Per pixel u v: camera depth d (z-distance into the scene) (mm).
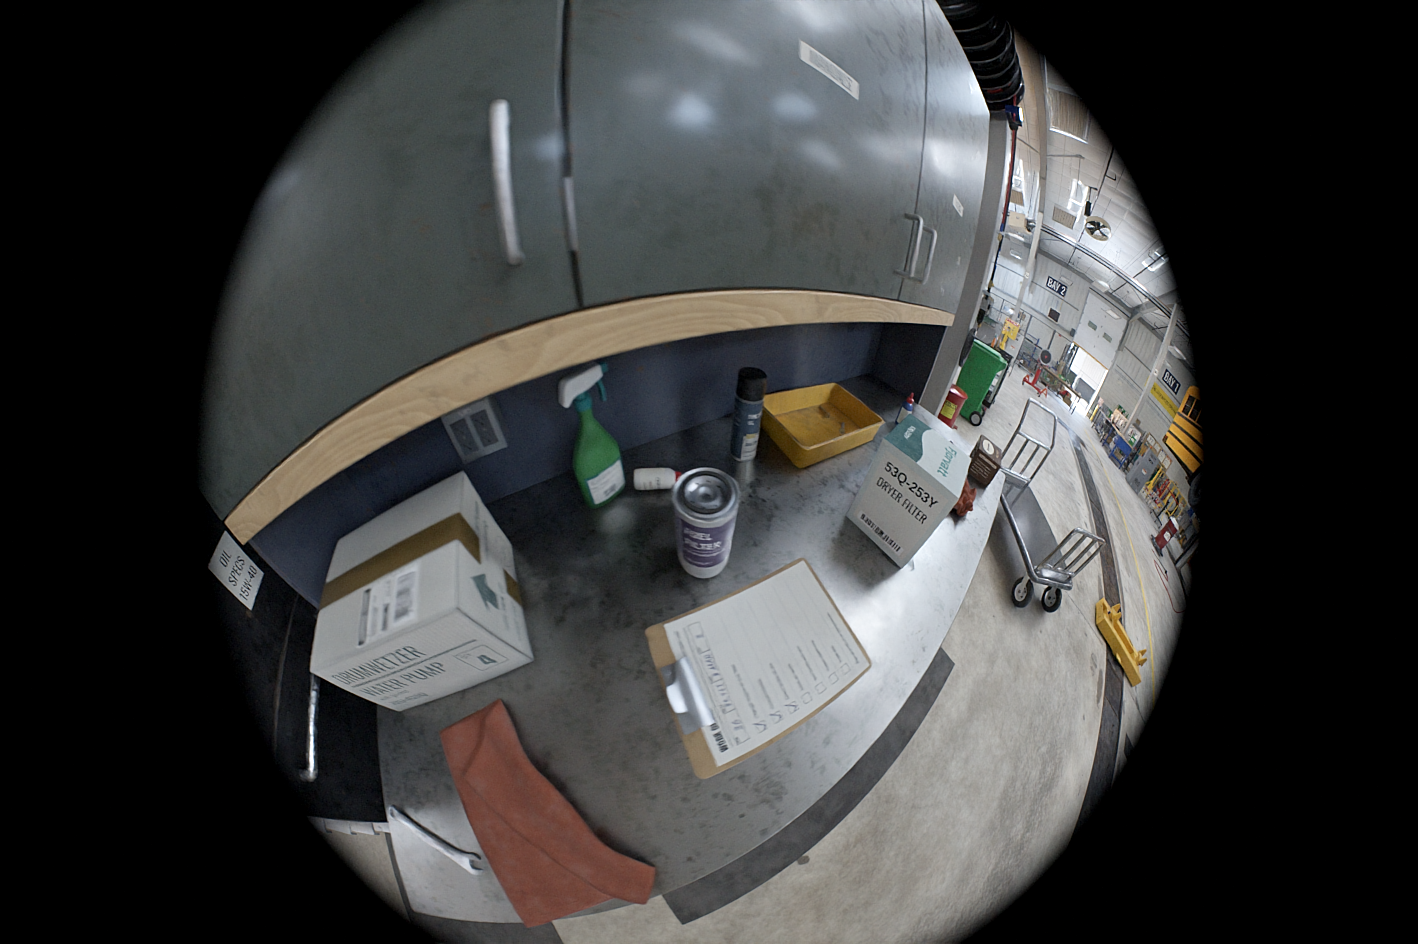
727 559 459
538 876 105
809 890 321
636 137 144
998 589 1109
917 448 410
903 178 267
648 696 325
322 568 176
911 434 440
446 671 236
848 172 235
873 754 697
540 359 220
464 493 333
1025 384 5066
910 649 343
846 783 635
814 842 477
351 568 194
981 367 2263
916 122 195
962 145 244
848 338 914
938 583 422
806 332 789
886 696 297
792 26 86
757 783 237
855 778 641
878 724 269
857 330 915
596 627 394
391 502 394
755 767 253
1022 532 1078
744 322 311
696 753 268
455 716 241
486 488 539
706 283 261
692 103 138
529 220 150
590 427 474
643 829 189
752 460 684
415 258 111
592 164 145
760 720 298
